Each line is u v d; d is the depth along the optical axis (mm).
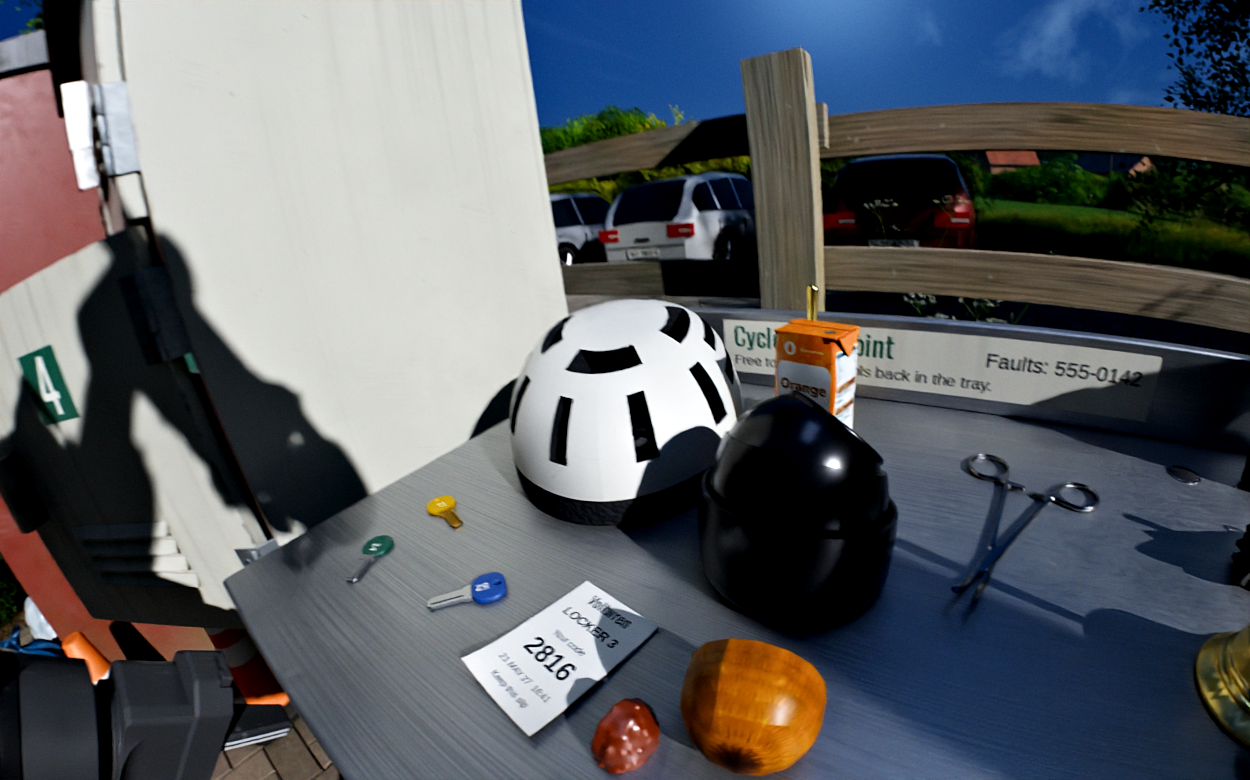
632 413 499
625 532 316
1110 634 170
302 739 981
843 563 202
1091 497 262
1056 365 340
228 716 212
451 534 336
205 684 208
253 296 356
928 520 280
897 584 237
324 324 413
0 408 310
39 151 649
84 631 841
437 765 175
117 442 334
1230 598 154
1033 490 284
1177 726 117
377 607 270
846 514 202
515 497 373
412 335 492
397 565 307
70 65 469
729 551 225
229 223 329
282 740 970
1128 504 245
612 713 173
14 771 100
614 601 258
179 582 394
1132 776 110
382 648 239
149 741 174
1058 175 34343
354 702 206
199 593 406
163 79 256
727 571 231
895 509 230
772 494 208
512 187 570
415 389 505
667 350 342
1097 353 315
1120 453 297
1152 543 210
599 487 306
